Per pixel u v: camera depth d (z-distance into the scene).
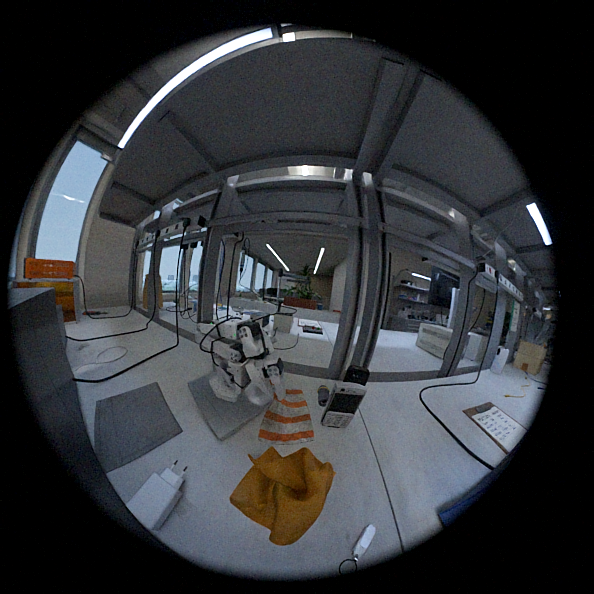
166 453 0.073
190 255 2.168
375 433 0.150
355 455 0.115
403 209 0.345
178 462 0.070
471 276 0.200
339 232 0.388
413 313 2.481
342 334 0.355
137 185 0.252
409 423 0.144
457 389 0.163
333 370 0.363
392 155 0.152
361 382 0.223
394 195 0.318
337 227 0.387
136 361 0.230
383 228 0.288
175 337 0.466
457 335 0.259
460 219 0.199
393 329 2.383
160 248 0.571
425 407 0.165
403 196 0.303
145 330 0.427
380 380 0.396
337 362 0.357
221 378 0.263
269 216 0.361
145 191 0.314
